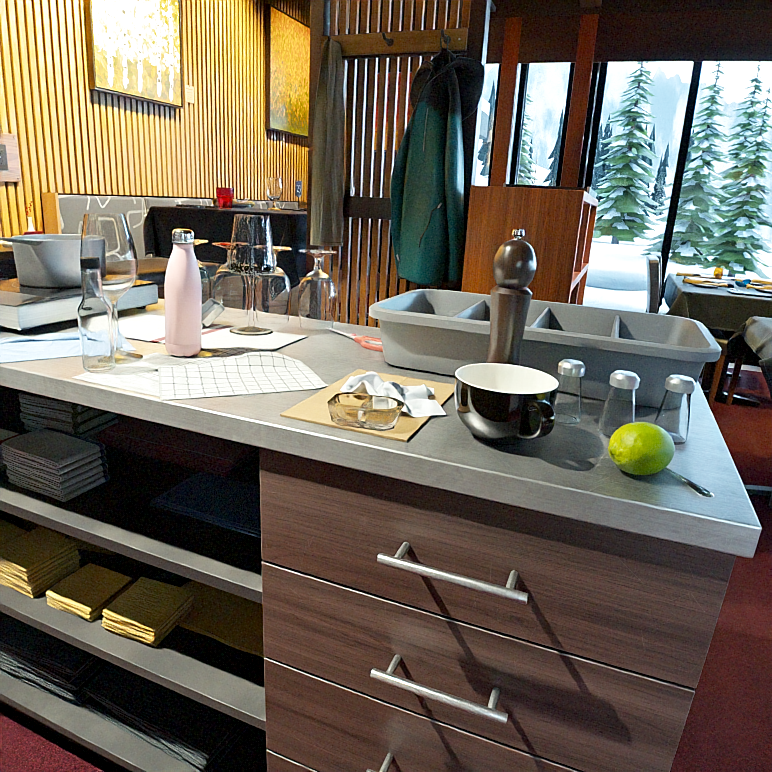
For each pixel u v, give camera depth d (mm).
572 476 599
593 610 610
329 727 813
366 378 798
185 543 927
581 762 667
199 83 3607
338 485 693
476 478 610
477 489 613
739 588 1891
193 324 940
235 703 929
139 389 787
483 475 606
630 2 4407
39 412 1287
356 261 2429
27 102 2593
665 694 604
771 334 2348
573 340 811
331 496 701
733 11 4174
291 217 2385
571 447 674
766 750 1291
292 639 792
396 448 645
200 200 3742
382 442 660
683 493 573
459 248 2116
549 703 662
